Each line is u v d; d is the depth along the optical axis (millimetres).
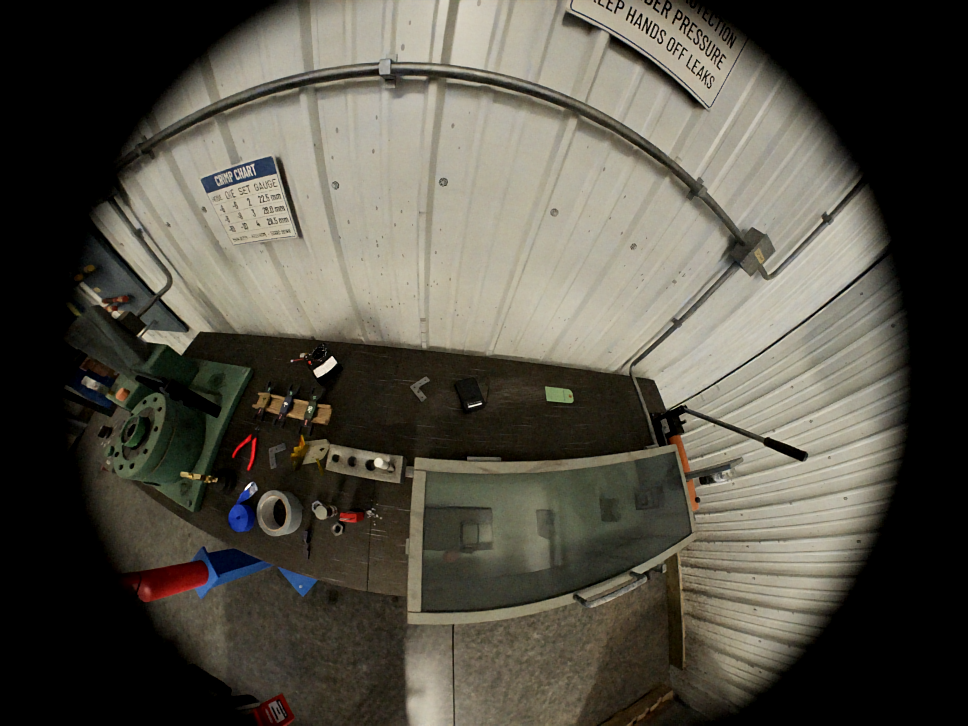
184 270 253
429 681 411
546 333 648
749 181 142
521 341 684
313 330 589
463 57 105
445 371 629
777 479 453
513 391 639
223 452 305
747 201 180
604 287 480
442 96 152
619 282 460
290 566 237
